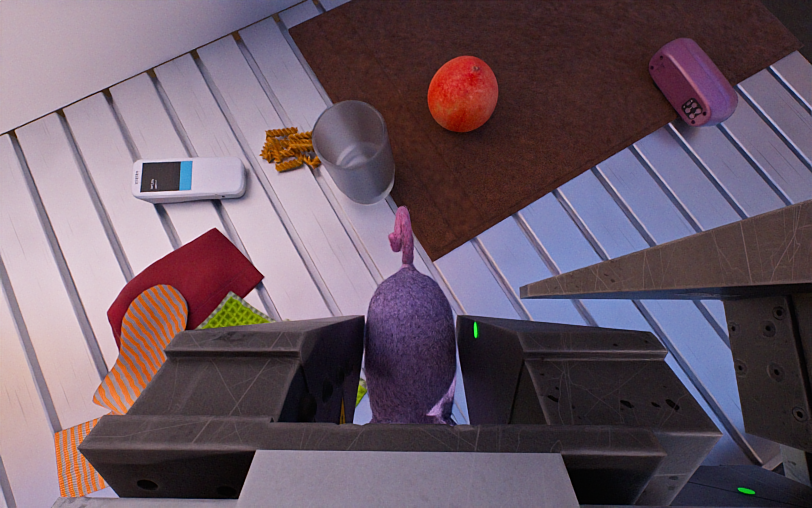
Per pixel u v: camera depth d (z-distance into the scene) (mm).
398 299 141
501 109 455
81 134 440
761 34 489
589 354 63
